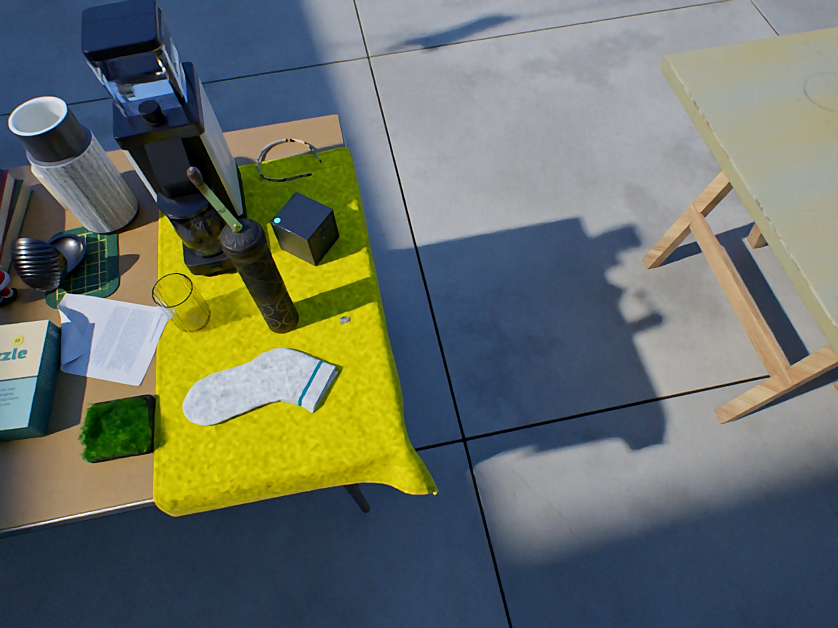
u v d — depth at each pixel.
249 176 1.159
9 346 0.936
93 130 2.288
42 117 0.961
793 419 1.648
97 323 1.009
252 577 1.487
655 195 2.052
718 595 1.438
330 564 1.497
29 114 0.943
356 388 0.934
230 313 1.007
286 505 1.572
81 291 1.040
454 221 2.021
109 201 1.043
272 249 1.071
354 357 0.960
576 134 2.205
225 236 0.768
